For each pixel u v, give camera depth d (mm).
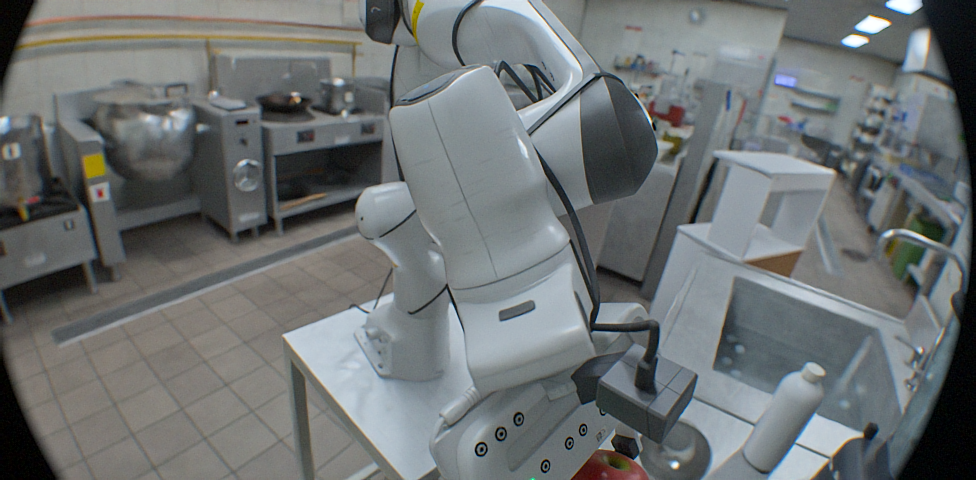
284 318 2189
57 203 1861
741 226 1826
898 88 7361
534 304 234
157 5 2509
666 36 7003
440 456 232
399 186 696
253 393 1714
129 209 2578
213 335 1987
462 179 240
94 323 1892
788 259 2061
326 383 785
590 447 281
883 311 3063
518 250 247
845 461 471
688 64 6928
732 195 1858
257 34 3149
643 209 2733
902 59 7106
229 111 2467
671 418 215
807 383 574
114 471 1261
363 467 1490
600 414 292
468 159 239
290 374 909
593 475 287
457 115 240
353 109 3419
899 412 778
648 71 7327
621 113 297
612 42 7540
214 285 2345
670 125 3836
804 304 1205
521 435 253
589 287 272
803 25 6958
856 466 448
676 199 2590
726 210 1890
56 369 1581
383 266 2802
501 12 407
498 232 247
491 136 242
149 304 2098
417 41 473
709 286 1217
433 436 234
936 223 4157
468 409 249
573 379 266
